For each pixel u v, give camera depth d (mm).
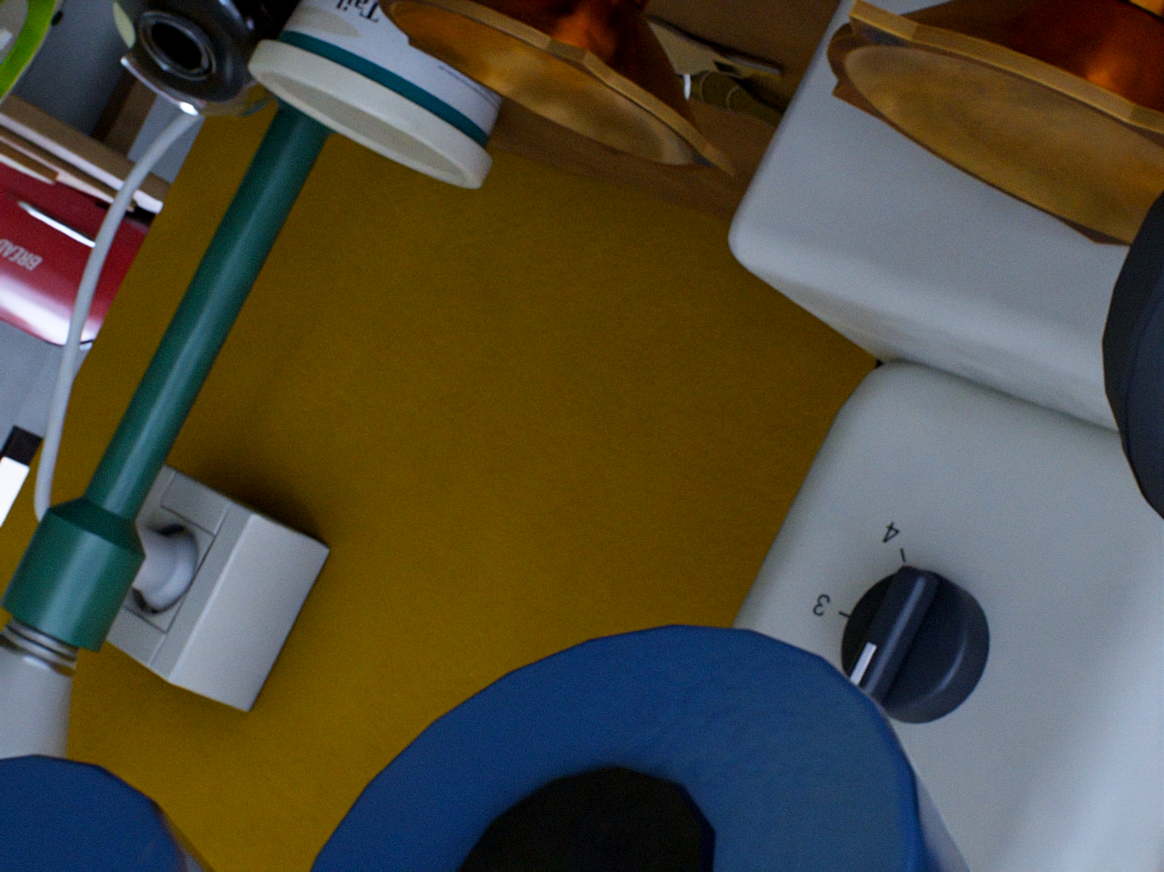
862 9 352
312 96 780
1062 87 338
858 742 75
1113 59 346
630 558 993
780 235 493
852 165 487
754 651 80
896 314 474
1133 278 113
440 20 528
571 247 1079
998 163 405
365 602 1082
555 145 973
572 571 1011
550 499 1033
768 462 965
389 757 1040
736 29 656
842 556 500
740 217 502
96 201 2880
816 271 486
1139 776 450
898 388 509
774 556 514
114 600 955
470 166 763
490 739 82
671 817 76
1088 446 475
